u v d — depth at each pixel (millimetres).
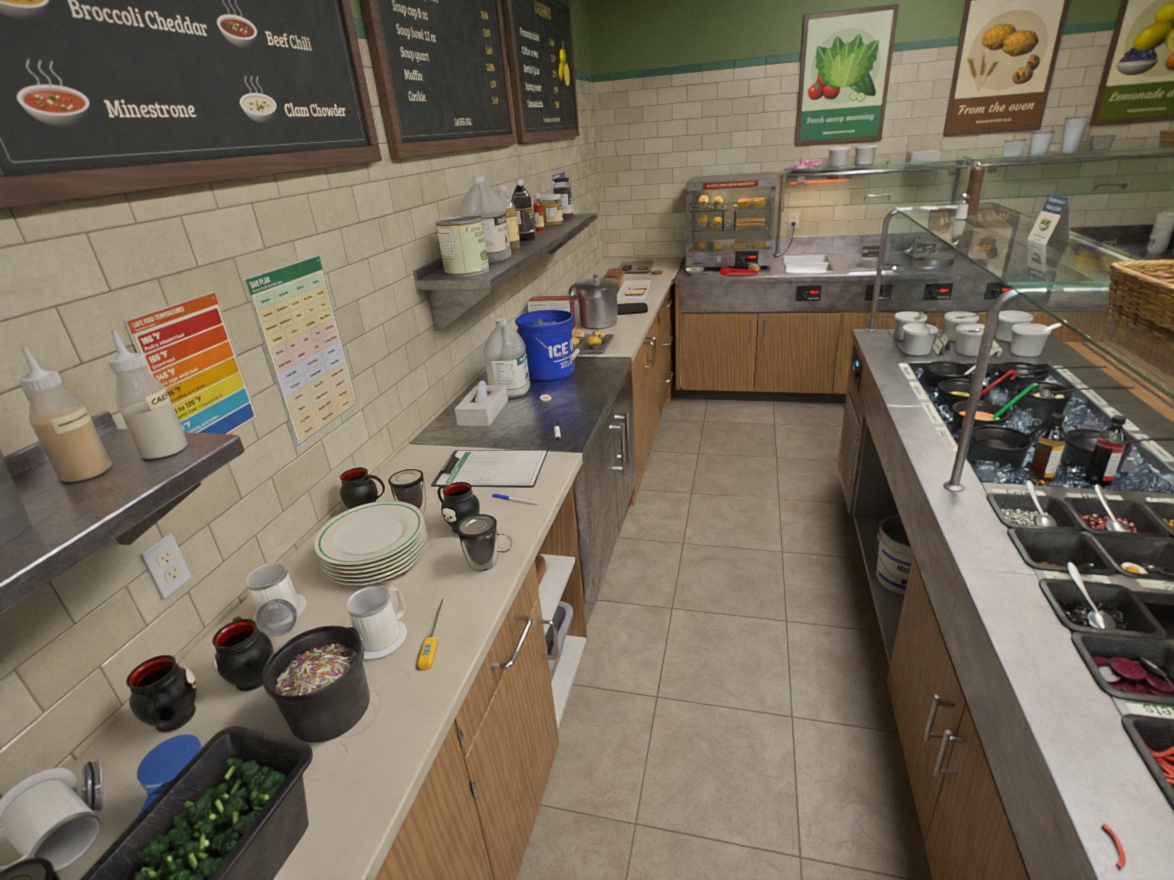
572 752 2023
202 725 1128
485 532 1405
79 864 919
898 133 3999
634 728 2086
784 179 3995
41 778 944
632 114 4319
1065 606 1323
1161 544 1442
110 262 1108
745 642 2390
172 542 1245
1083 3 3513
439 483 1850
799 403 4301
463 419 2209
